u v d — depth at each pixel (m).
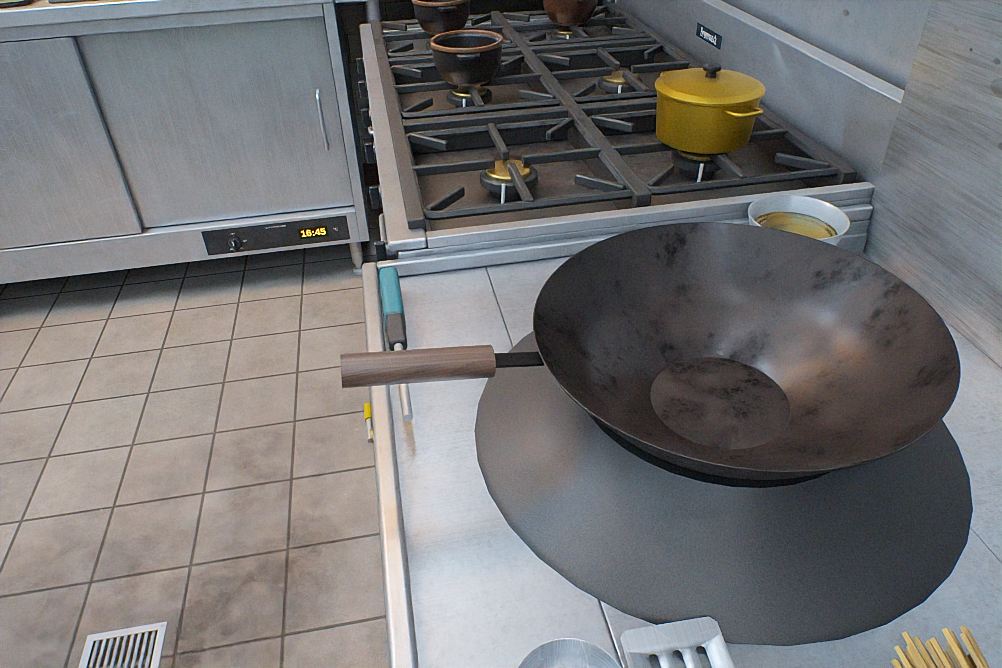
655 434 0.637
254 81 1.973
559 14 1.720
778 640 0.523
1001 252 0.822
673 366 0.736
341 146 2.128
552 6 1.716
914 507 0.601
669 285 0.776
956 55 0.846
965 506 0.611
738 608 0.537
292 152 2.110
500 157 1.252
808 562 0.558
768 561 0.559
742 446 0.642
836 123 1.095
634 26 1.747
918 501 0.607
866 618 0.531
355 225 2.248
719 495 0.567
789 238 0.751
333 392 1.912
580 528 0.596
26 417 1.861
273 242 2.228
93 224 2.090
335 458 1.718
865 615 0.532
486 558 0.590
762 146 1.247
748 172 1.177
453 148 1.277
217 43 1.898
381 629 1.357
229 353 2.061
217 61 1.924
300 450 1.742
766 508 0.563
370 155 1.367
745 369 0.727
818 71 1.121
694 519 0.571
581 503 0.612
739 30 1.339
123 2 1.752
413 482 0.659
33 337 2.149
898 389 0.615
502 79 1.428
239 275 2.406
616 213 0.978
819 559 0.560
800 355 0.712
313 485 1.651
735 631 0.526
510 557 0.591
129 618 1.386
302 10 1.859
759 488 0.564
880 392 0.631
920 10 0.968
